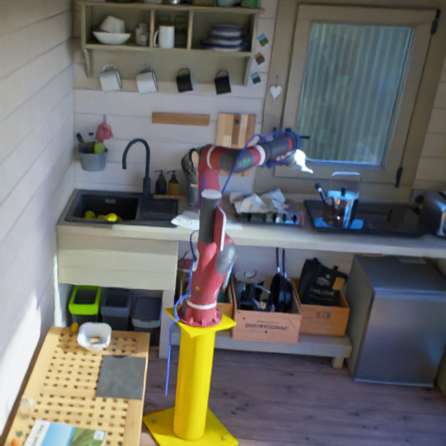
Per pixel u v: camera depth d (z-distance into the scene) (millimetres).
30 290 2652
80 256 3212
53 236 3095
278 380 3428
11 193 2230
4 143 2100
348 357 3485
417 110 3276
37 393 2492
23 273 2500
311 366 3560
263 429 3054
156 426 3026
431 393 3374
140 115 3415
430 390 3398
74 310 3556
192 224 3185
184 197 3558
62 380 2578
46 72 2685
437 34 3104
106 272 3243
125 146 3500
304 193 3526
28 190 2492
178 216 3268
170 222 3196
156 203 3444
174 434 2980
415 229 3101
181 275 3772
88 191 3569
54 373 2618
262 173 3492
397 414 3201
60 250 3205
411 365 3325
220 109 3369
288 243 3060
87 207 3563
